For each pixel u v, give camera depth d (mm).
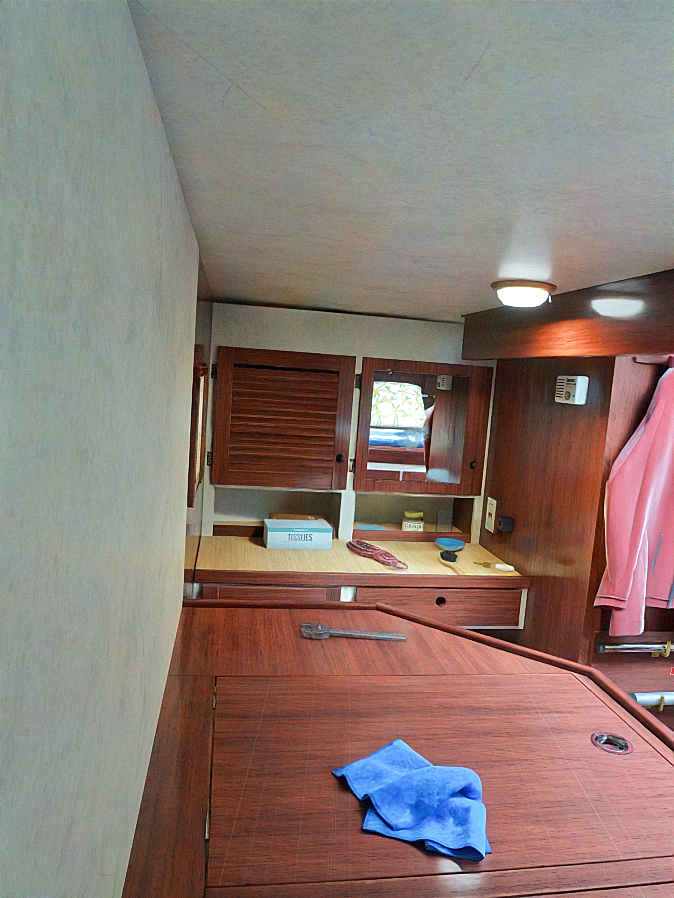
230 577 1829
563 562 1794
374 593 1894
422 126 568
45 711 290
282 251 1233
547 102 496
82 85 294
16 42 206
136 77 432
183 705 905
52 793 308
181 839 644
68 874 348
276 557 2043
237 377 2180
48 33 238
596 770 814
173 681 972
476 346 1929
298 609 1310
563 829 698
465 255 1115
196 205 929
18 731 251
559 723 927
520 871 631
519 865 639
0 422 216
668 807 745
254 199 869
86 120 306
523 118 530
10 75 204
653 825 711
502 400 2264
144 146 487
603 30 388
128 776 584
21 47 211
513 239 964
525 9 375
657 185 660
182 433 1053
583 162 617
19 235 224
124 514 495
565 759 835
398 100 519
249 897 577
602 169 631
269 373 2192
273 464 2226
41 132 239
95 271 348
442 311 1998
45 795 295
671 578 1592
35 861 280
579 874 631
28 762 266
